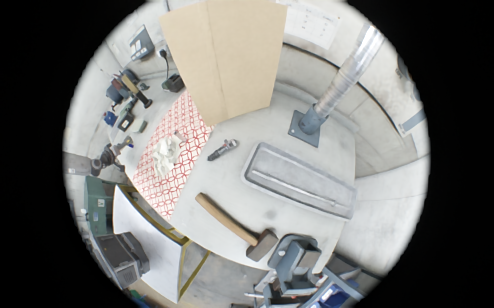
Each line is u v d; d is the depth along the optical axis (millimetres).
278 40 143
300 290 89
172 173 309
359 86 188
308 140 335
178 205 279
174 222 260
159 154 310
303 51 215
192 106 396
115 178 853
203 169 316
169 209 272
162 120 380
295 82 356
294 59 262
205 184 302
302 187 295
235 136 349
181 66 137
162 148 293
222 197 291
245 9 62
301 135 341
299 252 174
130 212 237
